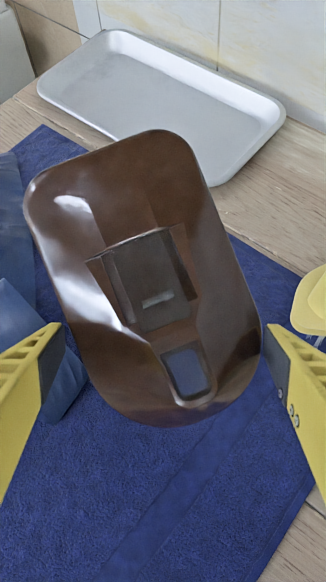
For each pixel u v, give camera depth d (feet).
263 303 1.401
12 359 0.467
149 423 0.579
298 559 1.097
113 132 1.706
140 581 1.081
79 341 0.579
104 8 2.125
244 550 1.098
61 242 0.571
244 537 1.111
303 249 1.499
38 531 1.143
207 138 1.748
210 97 1.853
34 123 1.848
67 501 1.171
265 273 1.449
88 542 1.125
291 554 1.103
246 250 1.491
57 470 1.208
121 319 0.545
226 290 0.568
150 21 2.006
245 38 1.756
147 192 0.566
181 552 1.104
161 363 0.520
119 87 1.913
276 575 1.085
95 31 2.284
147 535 1.125
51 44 2.601
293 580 1.078
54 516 1.157
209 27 1.828
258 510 1.137
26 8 2.519
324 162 1.665
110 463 1.208
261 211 1.580
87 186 0.570
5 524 1.155
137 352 0.535
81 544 1.124
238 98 1.805
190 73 1.882
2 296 1.168
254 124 1.768
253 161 1.687
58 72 1.907
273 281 1.434
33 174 1.702
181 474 1.185
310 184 1.622
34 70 2.916
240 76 1.897
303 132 1.739
